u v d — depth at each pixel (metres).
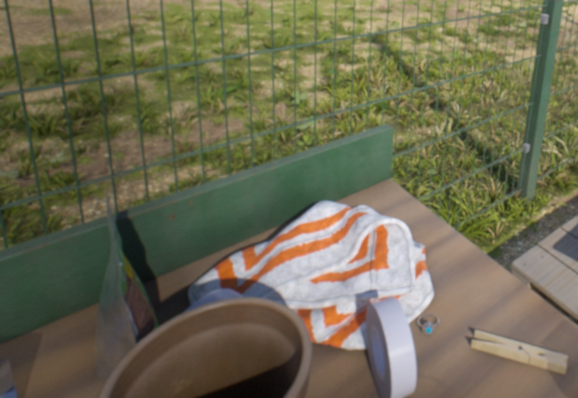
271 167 0.544
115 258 0.370
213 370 0.352
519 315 0.494
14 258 0.394
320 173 0.593
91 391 0.379
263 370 0.357
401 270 0.480
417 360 0.435
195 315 0.344
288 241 0.493
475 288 0.519
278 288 0.449
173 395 0.333
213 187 0.501
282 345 0.352
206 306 0.349
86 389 0.380
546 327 0.484
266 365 0.356
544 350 0.450
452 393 0.411
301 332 0.340
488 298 0.509
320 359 0.425
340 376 0.413
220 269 0.473
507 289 0.523
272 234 0.557
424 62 3.426
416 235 0.584
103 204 1.787
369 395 0.401
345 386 0.406
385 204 0.631
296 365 0.337
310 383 0.405
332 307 0.450
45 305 0.419
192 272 0.495
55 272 0.418
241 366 0.358
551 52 1.906
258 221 0.549
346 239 0.512
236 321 0.358
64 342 0.412
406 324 0.388
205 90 2.643
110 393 0.288
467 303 0.500
